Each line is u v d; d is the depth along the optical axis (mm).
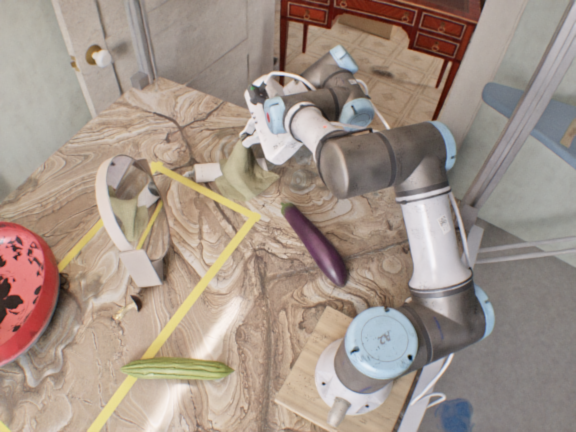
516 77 1373
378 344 463
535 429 1364
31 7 913
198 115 1011
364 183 473
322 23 2049
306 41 2694
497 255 1852
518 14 1184
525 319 1655
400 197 517
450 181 1925
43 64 1048
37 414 571
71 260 749
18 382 598
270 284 745
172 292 724
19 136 1088
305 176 904
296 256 782
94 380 618
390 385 582
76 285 718
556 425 1368
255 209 844
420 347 478
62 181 866
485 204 1900
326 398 591
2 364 567
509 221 1886
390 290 748
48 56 1050
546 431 1356
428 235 501
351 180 464
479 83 1462
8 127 1036
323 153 493
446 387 1477
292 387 622
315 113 594
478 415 1408
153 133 967
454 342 493
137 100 1042
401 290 749
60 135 1241
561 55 521
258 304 720
